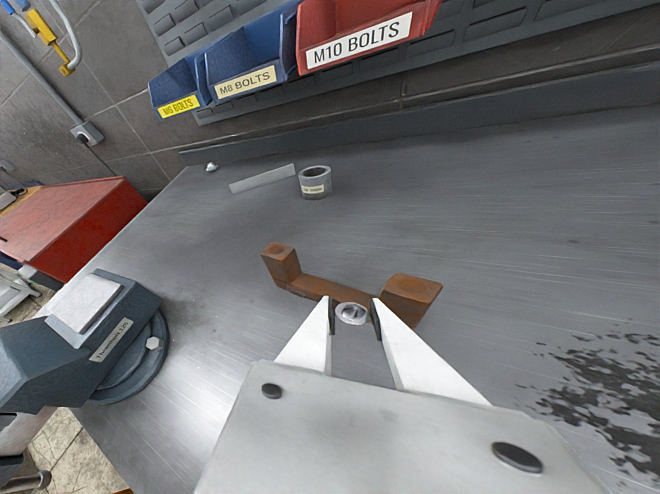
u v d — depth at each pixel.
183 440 0.244
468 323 0.215
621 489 0.137
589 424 0.156
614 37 0.268
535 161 0.295
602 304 0.190
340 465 0.055
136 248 0.542
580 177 0.261
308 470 0.055
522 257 0.233
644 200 0.224
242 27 0.389
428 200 0.319
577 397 0.164
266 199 0.468
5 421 0.212
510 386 0.180
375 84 0.395
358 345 0.238
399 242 0.295
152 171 0.907
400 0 0.299
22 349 0.260
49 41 0.527
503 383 0.183
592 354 0.175
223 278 0.373
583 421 0.157
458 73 0.344
